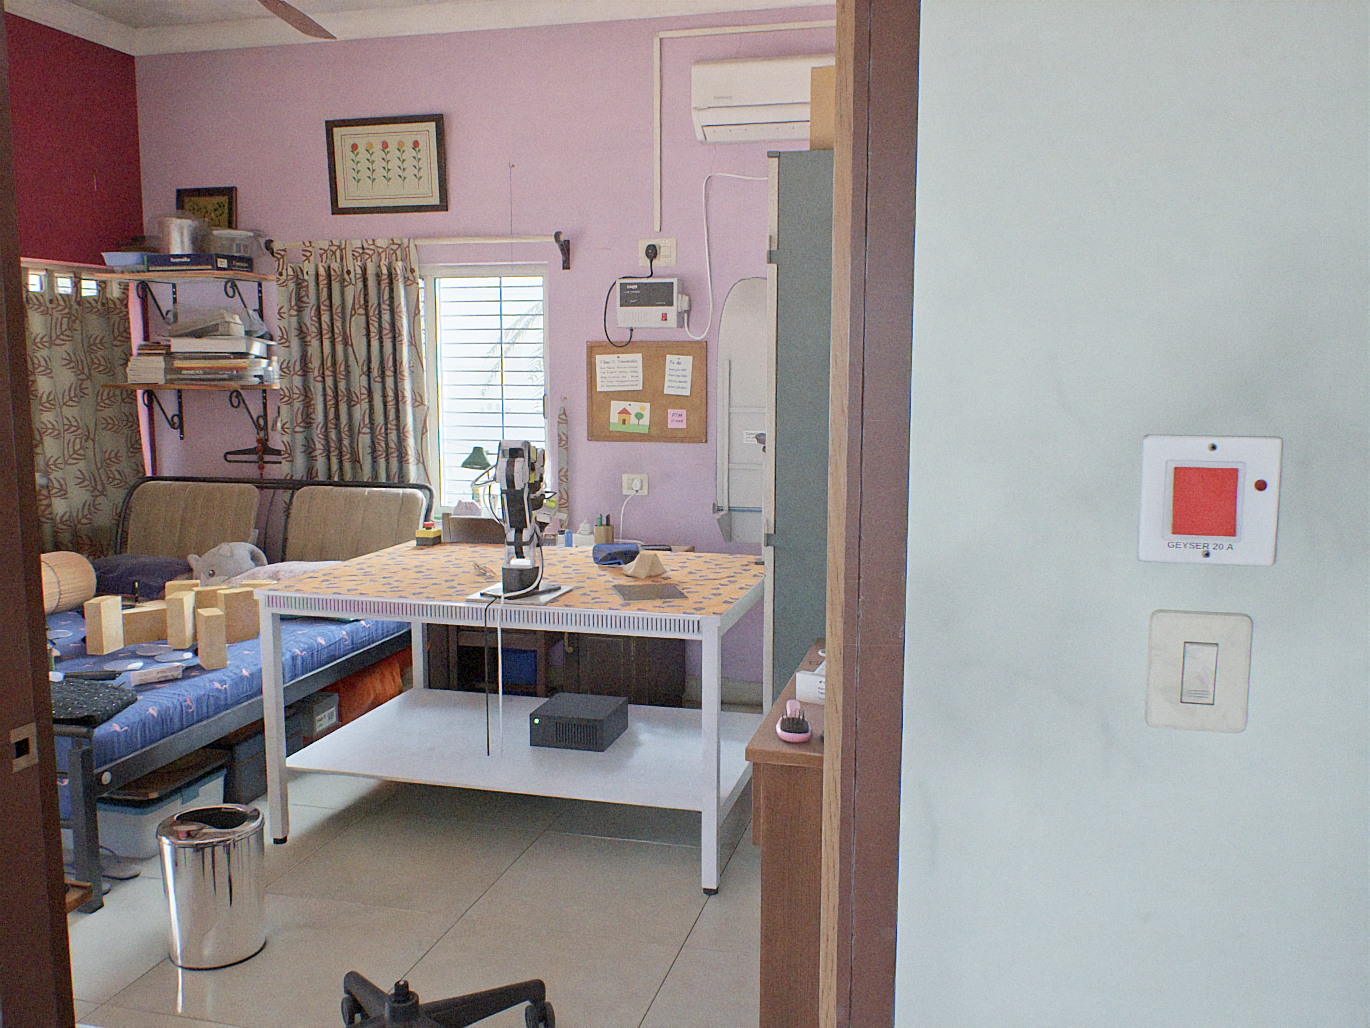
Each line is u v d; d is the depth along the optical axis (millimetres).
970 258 874
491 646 4544
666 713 4151
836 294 1032
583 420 5107
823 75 2981
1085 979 920
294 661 4072
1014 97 853
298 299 5259
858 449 928
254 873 2907
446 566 3897
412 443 5201
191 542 5202
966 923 938
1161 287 844
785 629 3139
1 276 1190
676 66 4818
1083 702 894
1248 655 854
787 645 3143
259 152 5328
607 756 3701
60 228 5033
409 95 5118
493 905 3206
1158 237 841
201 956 2854
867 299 912
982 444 889
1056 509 882
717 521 4832
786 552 3112
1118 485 869
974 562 901
